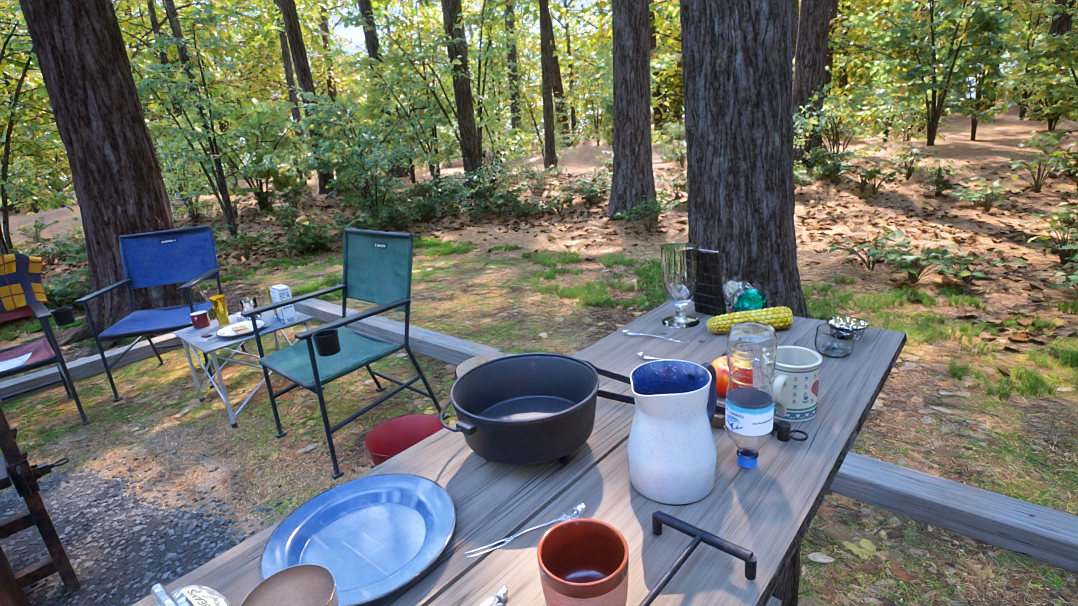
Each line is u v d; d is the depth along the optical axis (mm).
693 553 593
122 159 3993
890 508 1677
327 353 1935
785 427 771
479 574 593
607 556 561
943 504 1568
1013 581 1382
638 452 677
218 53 26321
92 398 3129
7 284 2859
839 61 13017
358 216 9874
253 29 31747
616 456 784
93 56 3768
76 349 4067
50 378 3341
